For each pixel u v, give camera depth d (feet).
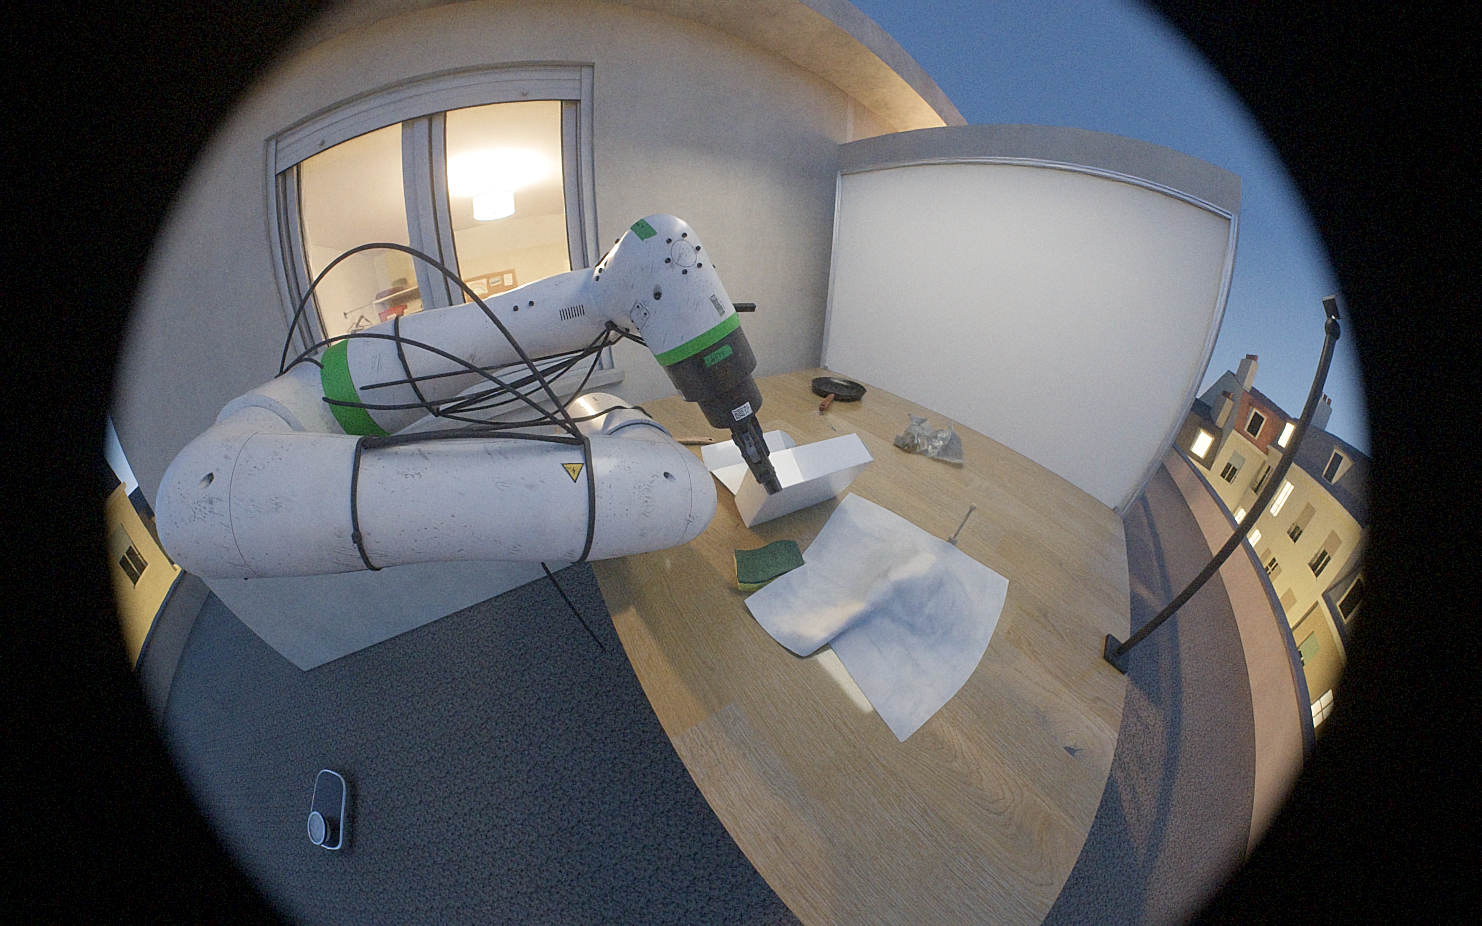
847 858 0.526
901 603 1.229
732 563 1.603
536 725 2.705
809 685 1.070
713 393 1.016
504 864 1.241
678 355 0.923
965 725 0.838
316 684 1.755
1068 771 0.525
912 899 0.357
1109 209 0.941
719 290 0.870
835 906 0.392
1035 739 0.695
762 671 1.127
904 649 1.160
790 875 0.499
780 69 2.161
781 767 0.812
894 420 3.207
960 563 1.542
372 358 0.517
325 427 0.431
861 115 3.120
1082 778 0.469
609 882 1.403
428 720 2.294
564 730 2.732
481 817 1.591
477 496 0.539
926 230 2.604
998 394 2.747
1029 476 2.337
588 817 1.955
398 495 0.409
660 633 1.258
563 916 0.957
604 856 1.632
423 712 2.351
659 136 2.301
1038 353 2.197
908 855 0.493
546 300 0.874
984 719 0.837
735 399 1.084
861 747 0.847
